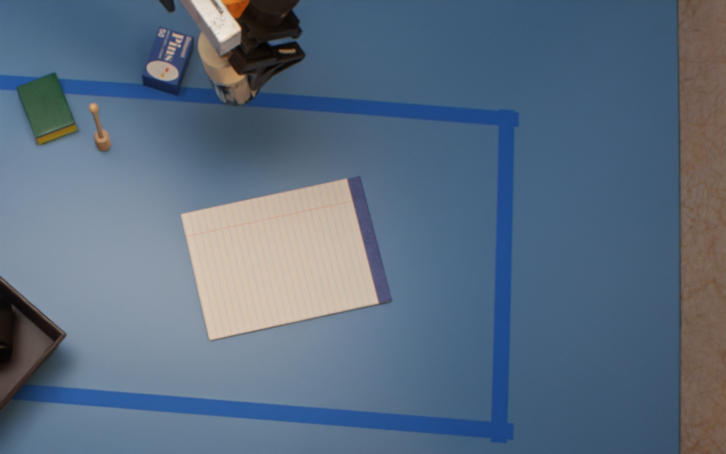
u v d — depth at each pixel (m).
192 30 1.031
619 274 0.991
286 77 1.023
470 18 1.033
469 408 0.972
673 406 0.972
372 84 1.022
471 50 1.027
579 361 0.978
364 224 0.993
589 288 0.989
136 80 1.023
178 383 0.976
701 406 0.930
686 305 0.974
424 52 1.027
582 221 1.000
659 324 0.984
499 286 0.989
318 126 1.015
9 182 1.007
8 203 1.004
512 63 1.025
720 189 0.923
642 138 1.013
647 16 1.033
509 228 0.998
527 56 1.026
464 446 0.966
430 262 0.994
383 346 0.981
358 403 0.973
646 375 0.976
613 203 1.002
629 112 1.017
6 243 0.998
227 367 0.978
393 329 0.984
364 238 0.991
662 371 0.977
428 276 0.991
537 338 0.982
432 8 1.034
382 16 1.033
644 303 0.987
